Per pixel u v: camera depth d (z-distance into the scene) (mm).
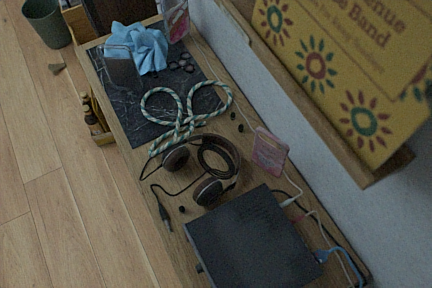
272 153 769
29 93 1987
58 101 1953
